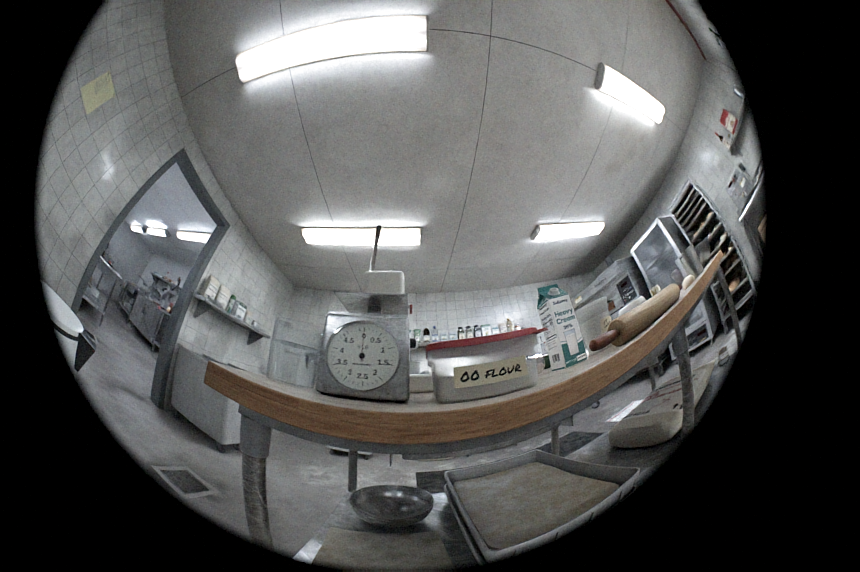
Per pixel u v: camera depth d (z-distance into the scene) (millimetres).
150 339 1216
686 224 743
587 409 955
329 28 777
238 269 1854
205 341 1128
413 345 369
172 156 974
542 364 366
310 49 849
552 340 353
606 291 1797
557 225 1894
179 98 898
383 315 353
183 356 738
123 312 1440
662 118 741
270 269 2498
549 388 155
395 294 393
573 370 206
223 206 1677
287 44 805
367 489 280
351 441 154
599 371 144
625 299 1411
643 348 130
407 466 829
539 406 140
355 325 334
